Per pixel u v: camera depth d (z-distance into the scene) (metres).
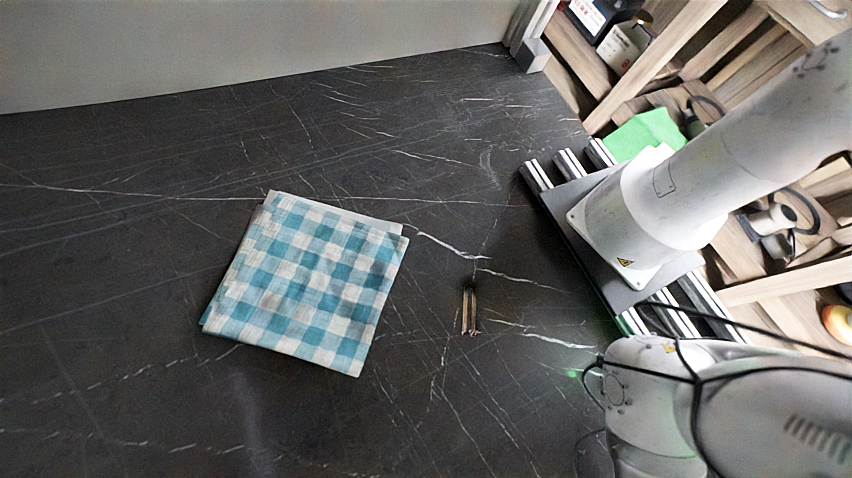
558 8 1.689
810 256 1.403
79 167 0.383
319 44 0.474
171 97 0.441
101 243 0.357
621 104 1.530
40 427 0.294
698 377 0.242
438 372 0.377
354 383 0.355
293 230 0.397
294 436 0.326
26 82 0.372
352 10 0.453
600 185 0.494
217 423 0.318
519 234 0.471
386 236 0.417
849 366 0.235
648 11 1.883
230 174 0.417
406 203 0.453
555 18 1.662
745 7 1.568
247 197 0.410
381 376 0.364
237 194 0.409
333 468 0.323
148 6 0.357
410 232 0.437
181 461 0.302
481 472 0.348
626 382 0.313
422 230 0.442
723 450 0.220
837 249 1.583
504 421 0.372
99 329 0.328
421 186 0.468
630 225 0.397
